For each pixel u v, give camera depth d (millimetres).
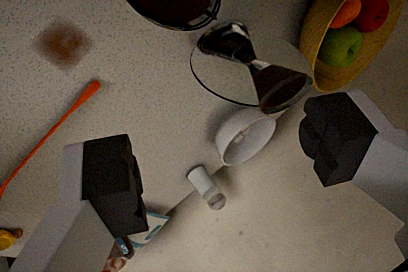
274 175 588
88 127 343
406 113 517
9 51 226
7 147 291
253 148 533
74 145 62
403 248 59
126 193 55
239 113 460
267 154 608
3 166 304
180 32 321
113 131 372
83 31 257
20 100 265
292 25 418
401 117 519
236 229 580
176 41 327
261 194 585
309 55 384
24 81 255
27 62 244
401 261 437
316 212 530
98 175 57
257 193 589
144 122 393
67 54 263
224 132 458
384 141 59
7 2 198
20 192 347
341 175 70
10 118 271
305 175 563
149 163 465
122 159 59
